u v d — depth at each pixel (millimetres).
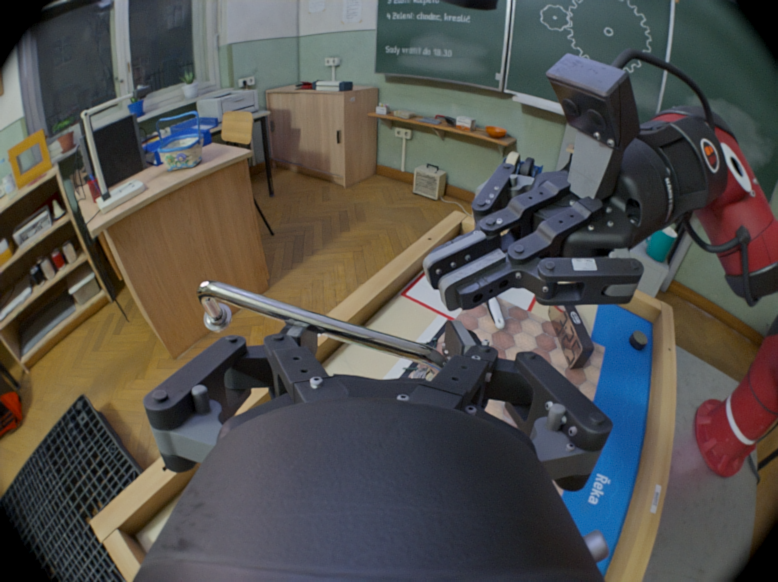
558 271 149
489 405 511
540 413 101
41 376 1056
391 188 2722
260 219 2286
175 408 75
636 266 136
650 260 762
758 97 717
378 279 677
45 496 530
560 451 78
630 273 136
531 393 123
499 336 627
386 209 2427
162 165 1205
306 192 2633
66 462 696
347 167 2598
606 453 427
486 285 162
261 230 2169
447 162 2508
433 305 688
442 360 150
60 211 1112
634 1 955
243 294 146
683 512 321
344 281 1788
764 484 644
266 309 145
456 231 880
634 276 135
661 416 422
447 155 2472
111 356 1267
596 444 74
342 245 2047
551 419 88
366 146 2671
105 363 1228
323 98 2295
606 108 114
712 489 333
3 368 826
